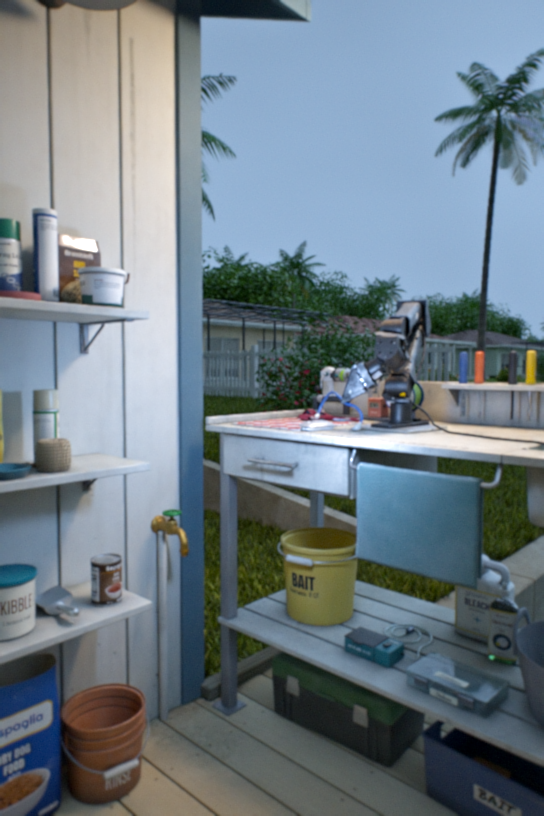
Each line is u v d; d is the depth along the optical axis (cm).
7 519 141.9
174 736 168.7
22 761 132.1
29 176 142.3
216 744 165.2
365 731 158.3
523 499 492.5
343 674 148.6
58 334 149.5
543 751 117.7
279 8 177.1
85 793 141.9
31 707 133.3
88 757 140.7
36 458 127.5
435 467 179.6
